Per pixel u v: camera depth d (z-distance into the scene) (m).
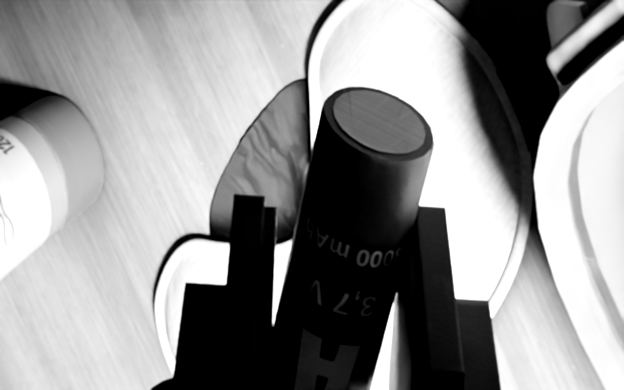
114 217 0.556
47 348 0.611
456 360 0.204
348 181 0.220
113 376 0.591
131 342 0.576
